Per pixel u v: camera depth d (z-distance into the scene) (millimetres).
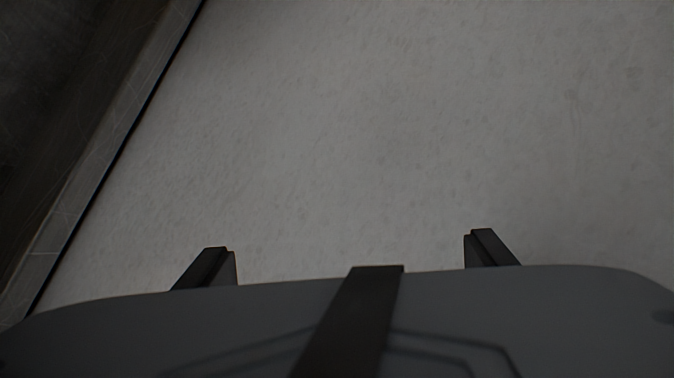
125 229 352
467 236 166
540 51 212
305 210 257
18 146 446
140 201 354
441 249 205
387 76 258
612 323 78
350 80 273
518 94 210
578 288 89
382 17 277
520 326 77
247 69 336
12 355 79
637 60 186
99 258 358
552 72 205
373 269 98
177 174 339
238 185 297
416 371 69
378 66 265
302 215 257
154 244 325
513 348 71
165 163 353
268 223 270
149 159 368
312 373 58
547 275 95
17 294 374
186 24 397
